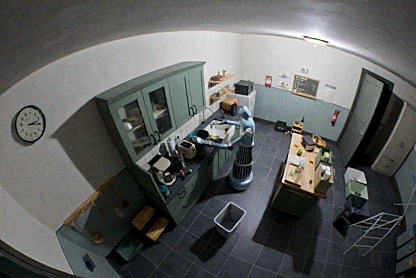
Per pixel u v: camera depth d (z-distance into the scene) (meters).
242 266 1.630
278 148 3.559
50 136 0.846
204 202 2.584
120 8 0.312
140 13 0.447
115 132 1.239
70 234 1.082
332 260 1.299
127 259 1.649
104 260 1.468
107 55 1.096
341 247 1.404
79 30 0.351
